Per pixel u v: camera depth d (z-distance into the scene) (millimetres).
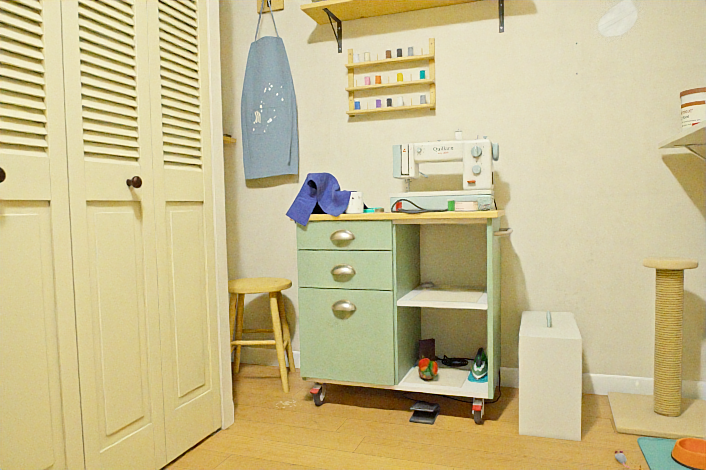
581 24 2046
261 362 2626
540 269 2156
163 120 1568
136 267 1466
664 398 1804
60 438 1223
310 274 1986
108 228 1364
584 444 1667
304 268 1993
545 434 1726
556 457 1587
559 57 2081
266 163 2482
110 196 1365
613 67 2017
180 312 1641
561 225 2118
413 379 1970
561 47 2076
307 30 2442
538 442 1692
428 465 1561
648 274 2020
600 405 1986
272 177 2550
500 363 2157
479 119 2202
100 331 1339
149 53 1501
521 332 1780
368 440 1742
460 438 1739
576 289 2113
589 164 2068
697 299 1967
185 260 1666
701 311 1965
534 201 2148
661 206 1991
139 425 1472
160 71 1558
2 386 1084
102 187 1340
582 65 2055
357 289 1941
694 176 1947
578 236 2099
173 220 1611
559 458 1580
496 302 1943
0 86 1080
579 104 2067
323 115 2440
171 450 1587
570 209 2103
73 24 1250
